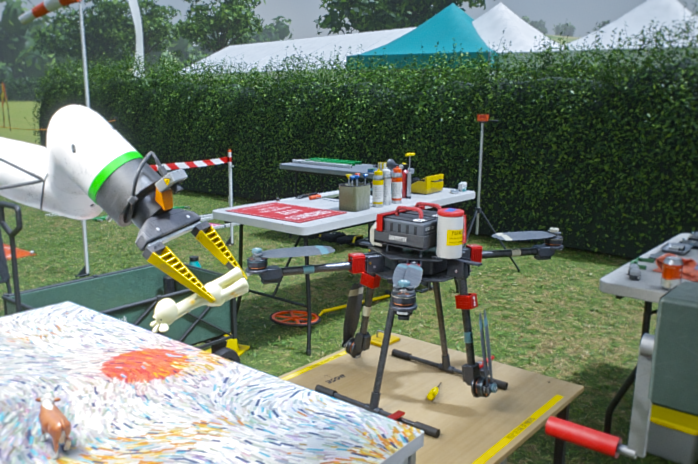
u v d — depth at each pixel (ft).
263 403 4.624
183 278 3.286
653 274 8.676
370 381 7.274
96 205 3.839
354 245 21.395
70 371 5.121
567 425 2.713
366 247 20.941
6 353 5.460
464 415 6.522
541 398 6.906
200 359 5.377
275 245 21.306
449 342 12.968
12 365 5.222
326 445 4.079
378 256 6.521
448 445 5.960
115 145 3.439
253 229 23.779
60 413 3.969
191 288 3.304
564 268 18.811
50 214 26.289
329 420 4.392
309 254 6.247
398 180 13.999
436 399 6.859
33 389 4.806
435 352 8.113
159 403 4.609
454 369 7.458
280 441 4.121
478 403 6.779
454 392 7.025
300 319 13.693
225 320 10.908
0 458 3.899
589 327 14.019
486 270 18.512
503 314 14.799
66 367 5.195
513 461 8.849
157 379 4.994
